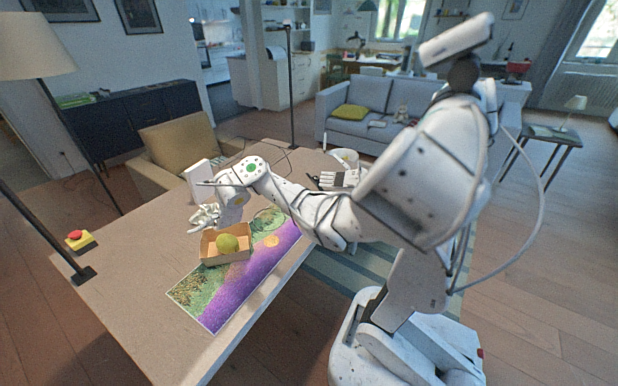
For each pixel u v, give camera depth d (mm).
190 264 892
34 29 1139
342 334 1067
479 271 1749
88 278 840
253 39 4175
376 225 400
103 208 2388
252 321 777
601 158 3057
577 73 4131
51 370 1292
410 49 3185
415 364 876
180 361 641
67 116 2338
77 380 1254
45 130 2616
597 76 4028
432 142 338
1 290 1678
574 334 1400
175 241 985
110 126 2644
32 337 1427
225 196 663
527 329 1425
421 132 340
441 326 1088
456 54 391
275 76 4346
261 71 4476
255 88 4581
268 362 1308
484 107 425
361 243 1972
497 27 4490
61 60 1240
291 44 4941
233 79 4881
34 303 1598
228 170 669
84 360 1327
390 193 342
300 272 1763
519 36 4384
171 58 3223
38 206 2428
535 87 4480
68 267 889
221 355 658
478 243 1961
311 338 1402
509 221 2161
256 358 1325
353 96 3364
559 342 1367
